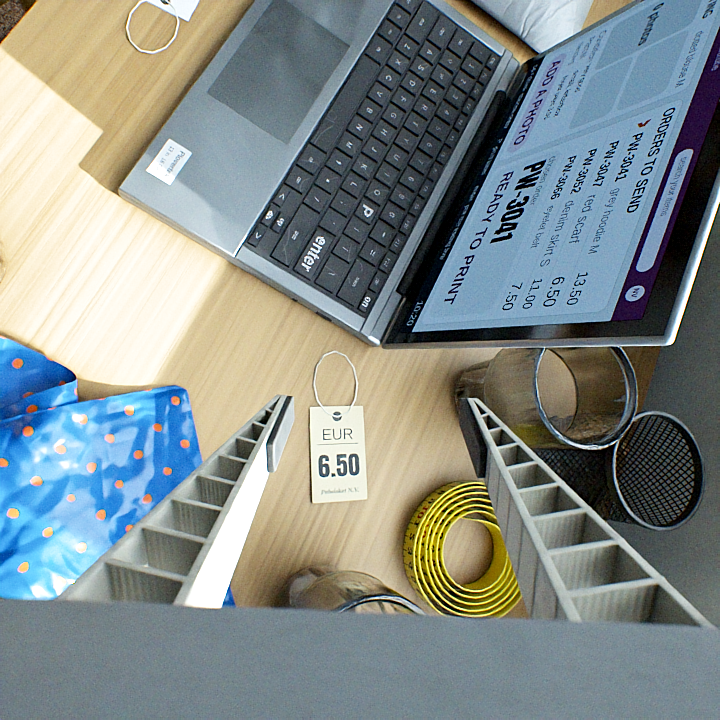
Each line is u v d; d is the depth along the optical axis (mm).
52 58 388
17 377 345
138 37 409
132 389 371
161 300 385
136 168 378
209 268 399
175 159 387
